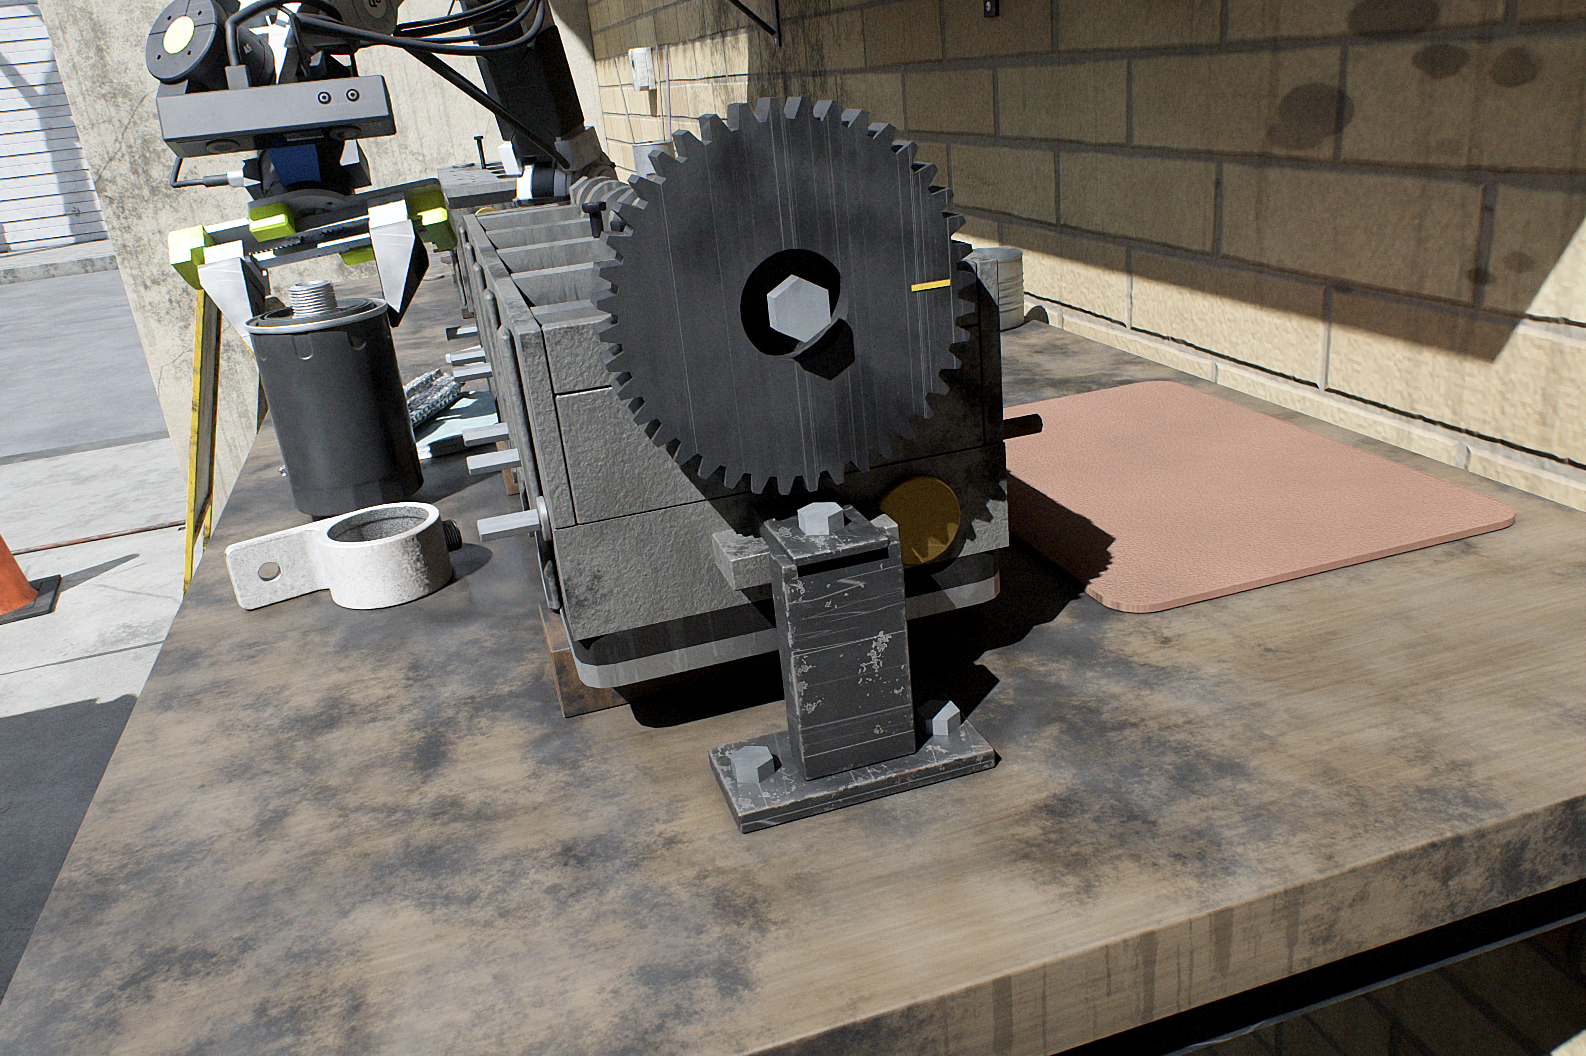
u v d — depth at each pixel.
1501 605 0.473
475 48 0.784
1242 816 0.366
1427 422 0.663
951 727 0.412
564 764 0.433
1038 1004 0.322
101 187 2.999
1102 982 0.326
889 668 0.387
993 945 0.325
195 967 0.349
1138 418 0.729
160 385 3.186
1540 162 0.564
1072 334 0.964
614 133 3.164
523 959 0.338
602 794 0.412
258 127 0.674
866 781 0.390
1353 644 0.456
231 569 0.586
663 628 0.419
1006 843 0.365
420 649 0.536
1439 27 0.604
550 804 0.410
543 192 1.009
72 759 2.290
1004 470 0.438
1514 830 0.356
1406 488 0.583
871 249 0.366
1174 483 0.621
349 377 0.670
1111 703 0.434
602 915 0.353
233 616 0.593
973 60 1.102
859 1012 0.307
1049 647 0.479
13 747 2.359
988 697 0.447
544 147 0.915
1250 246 0.778
